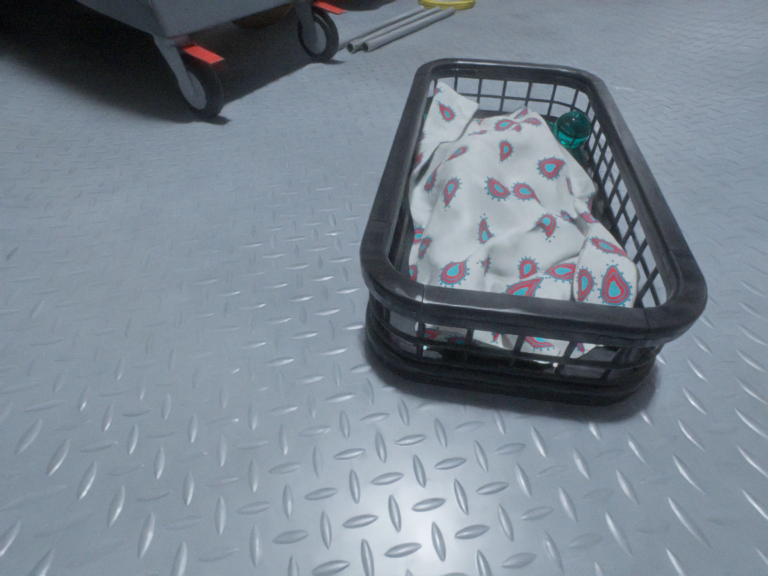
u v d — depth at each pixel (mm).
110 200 651
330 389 418
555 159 599
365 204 633
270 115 847
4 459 378
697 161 713
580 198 572
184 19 717
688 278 347
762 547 331
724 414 394
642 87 940
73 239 585
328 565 313
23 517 348
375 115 839
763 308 484
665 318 318
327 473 362
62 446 381
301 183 673
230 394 416
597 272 438
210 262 548
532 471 361
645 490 347
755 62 960
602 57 1081
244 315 485
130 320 482
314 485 355
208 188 667
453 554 318
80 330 472
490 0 1516
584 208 554
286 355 447
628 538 324
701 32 1133
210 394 416
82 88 952
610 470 359
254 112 859
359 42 1102
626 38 1176
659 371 427
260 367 437
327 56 1032
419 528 331
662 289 506
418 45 1146
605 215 562
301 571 311
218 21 767
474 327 340
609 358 436
